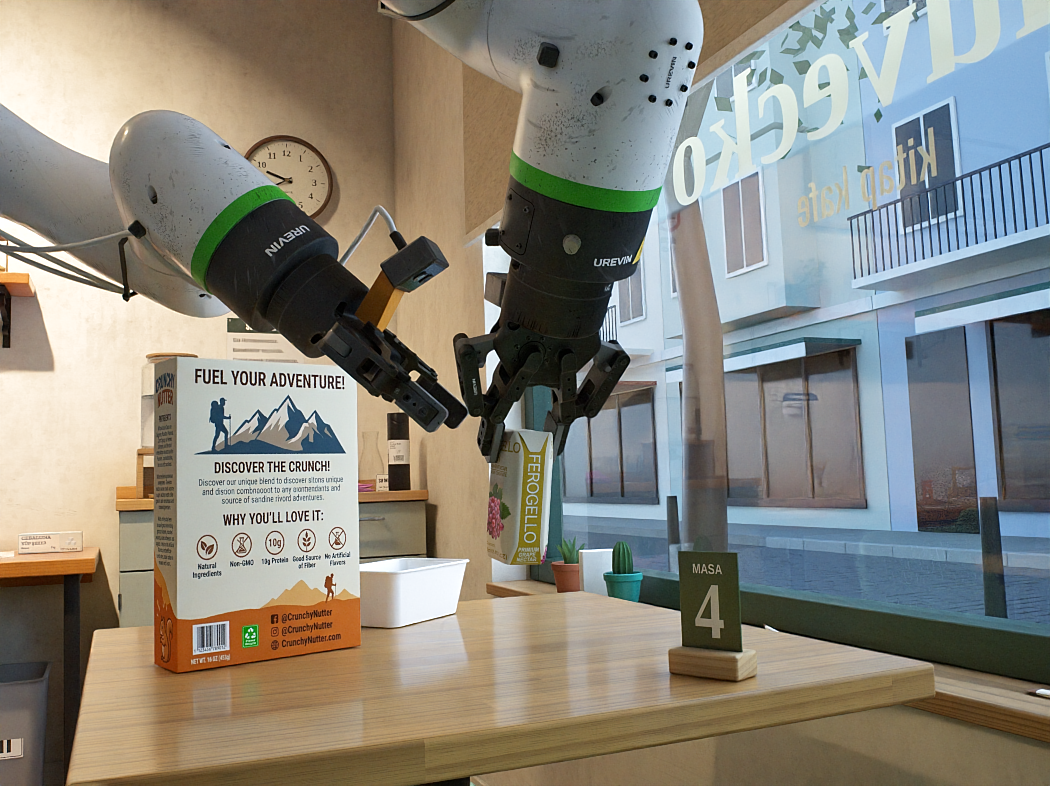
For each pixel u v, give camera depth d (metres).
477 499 2.691
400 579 1.146
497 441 0.726
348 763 0.629
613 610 1.246
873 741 1.271
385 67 3.569
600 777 1.994
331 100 3.473
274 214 0.745
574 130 0.579
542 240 0.618
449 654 0.967
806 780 1.395
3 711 2.509
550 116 0.584
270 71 3.395
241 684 0.845
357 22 3.543
